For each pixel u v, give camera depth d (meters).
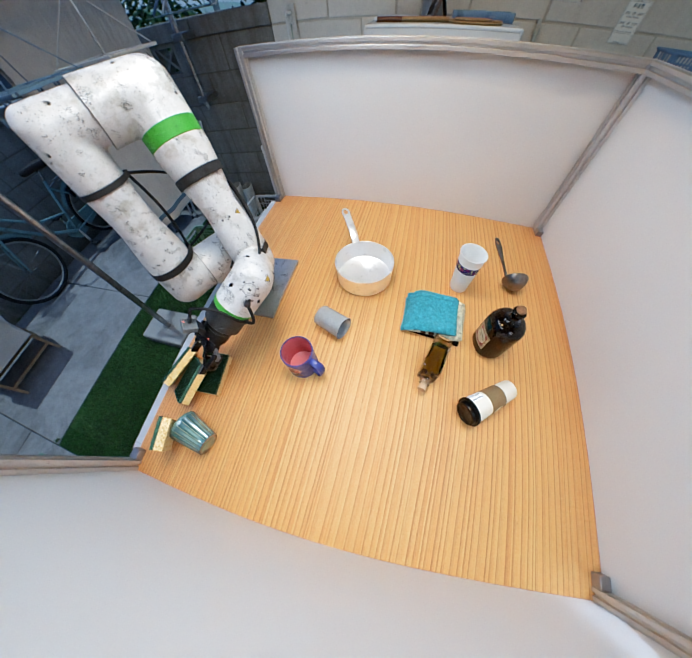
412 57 0.603
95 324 1.843
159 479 0.582
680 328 0.391
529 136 0.700
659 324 0.433
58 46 0.714
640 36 0.857
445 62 0.595
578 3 0.837
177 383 0.718
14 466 0.334
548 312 0.775
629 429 0.459
